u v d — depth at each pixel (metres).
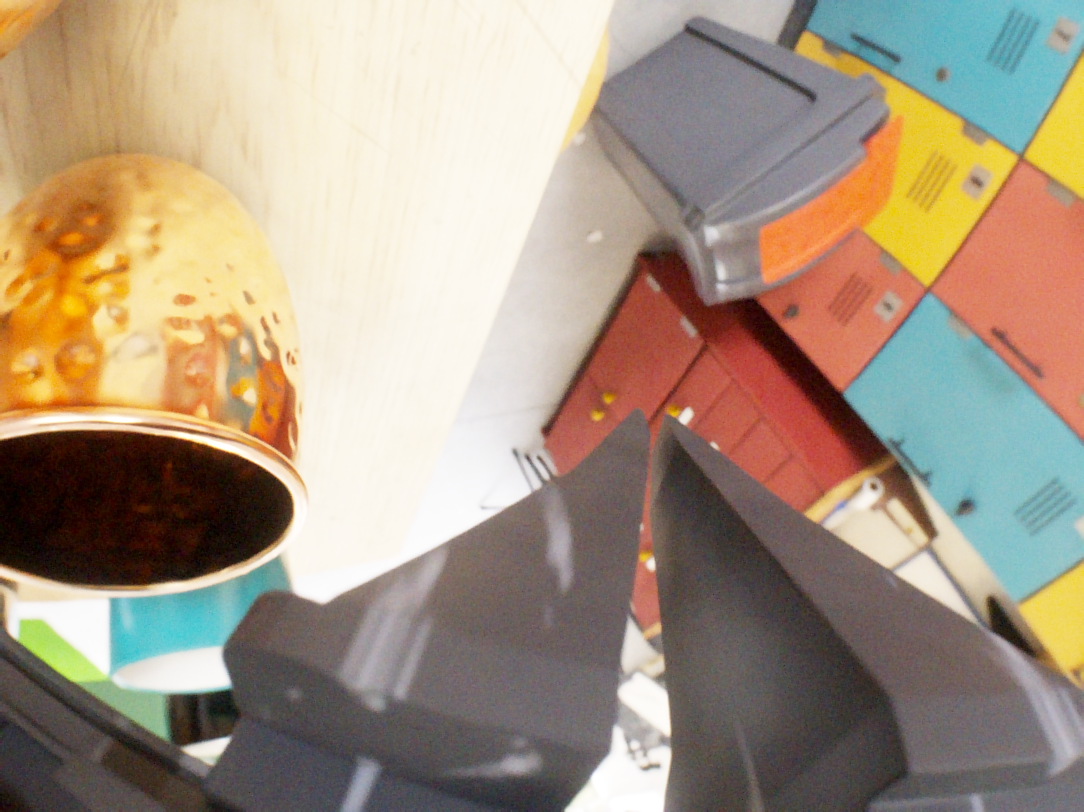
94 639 1.939
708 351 1.272
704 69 0.995
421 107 0.167
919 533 0.997
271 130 0.153
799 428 1.088
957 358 0.823
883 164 0.781
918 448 0.875
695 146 0.887
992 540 0.714
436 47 0.157
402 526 0.349
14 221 0.098
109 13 0.116
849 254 1.040
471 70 0.166
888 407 0.942
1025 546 0.657
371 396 0.246
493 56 0.165
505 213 0.207
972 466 0.773
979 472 0.759
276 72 0.143
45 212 0.099
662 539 0.083
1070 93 0.636
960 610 0.951
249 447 0.090
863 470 1.016
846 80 0.798
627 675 1.405
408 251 0.201
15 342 0.077
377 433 0.267
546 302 1.494
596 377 1.638
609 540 0.051
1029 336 0.705
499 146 0.187
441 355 0.246
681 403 1.346
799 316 1.150
